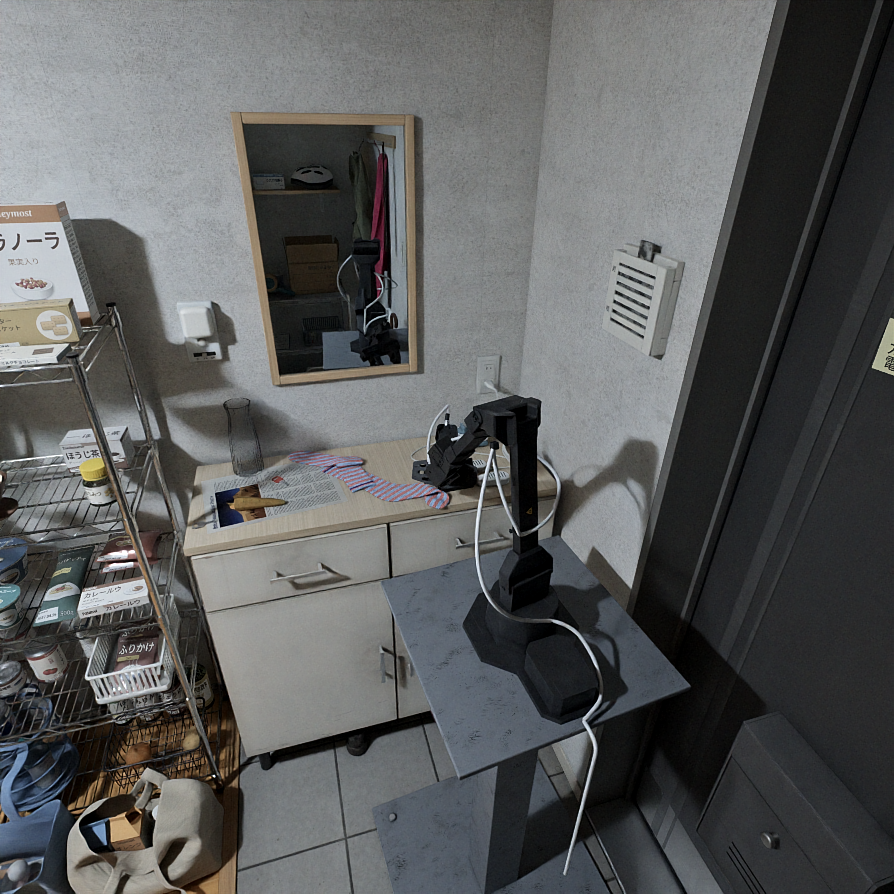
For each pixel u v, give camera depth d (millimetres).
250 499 1375
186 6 1091
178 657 1412
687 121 917
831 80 777
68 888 1412
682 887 1500
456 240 1460
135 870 1432
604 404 1276
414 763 1798
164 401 1453
